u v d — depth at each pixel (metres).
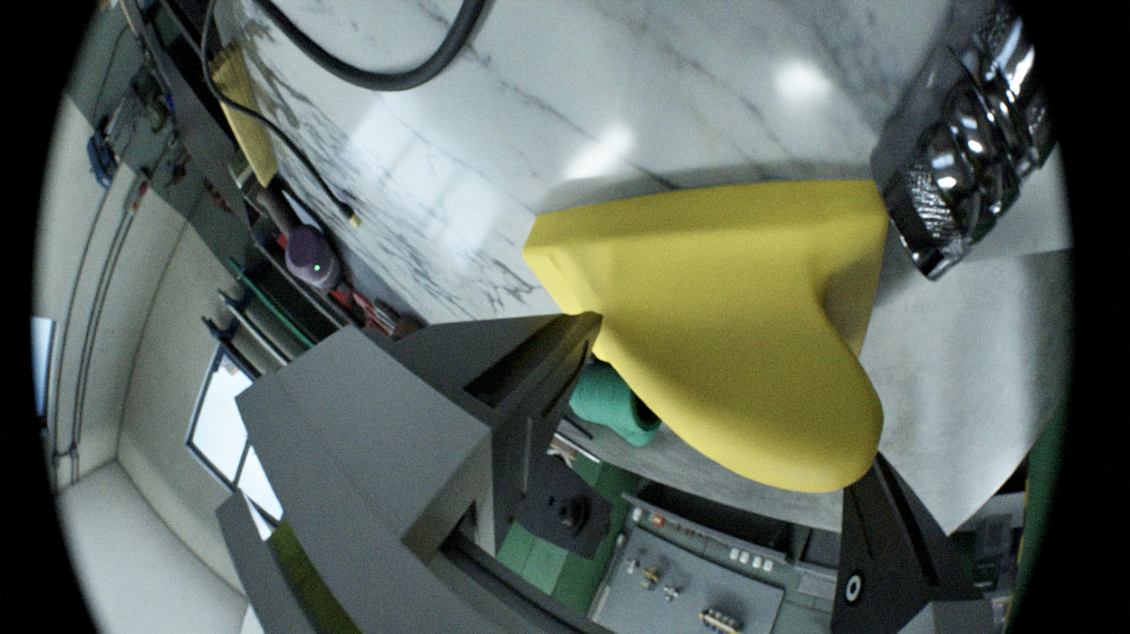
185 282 1.507
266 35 0.104
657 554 1.898
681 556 1.762
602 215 0.100
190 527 1.279
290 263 0.358
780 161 0.060
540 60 0.074
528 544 2.270
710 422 0.072
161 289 1.318
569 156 0.096
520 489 0.073
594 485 2.113
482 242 0.173
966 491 0.068
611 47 0.063
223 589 1.322
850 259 0.051
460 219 0.165
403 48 0.088
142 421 1.062
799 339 0.059
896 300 0.060
